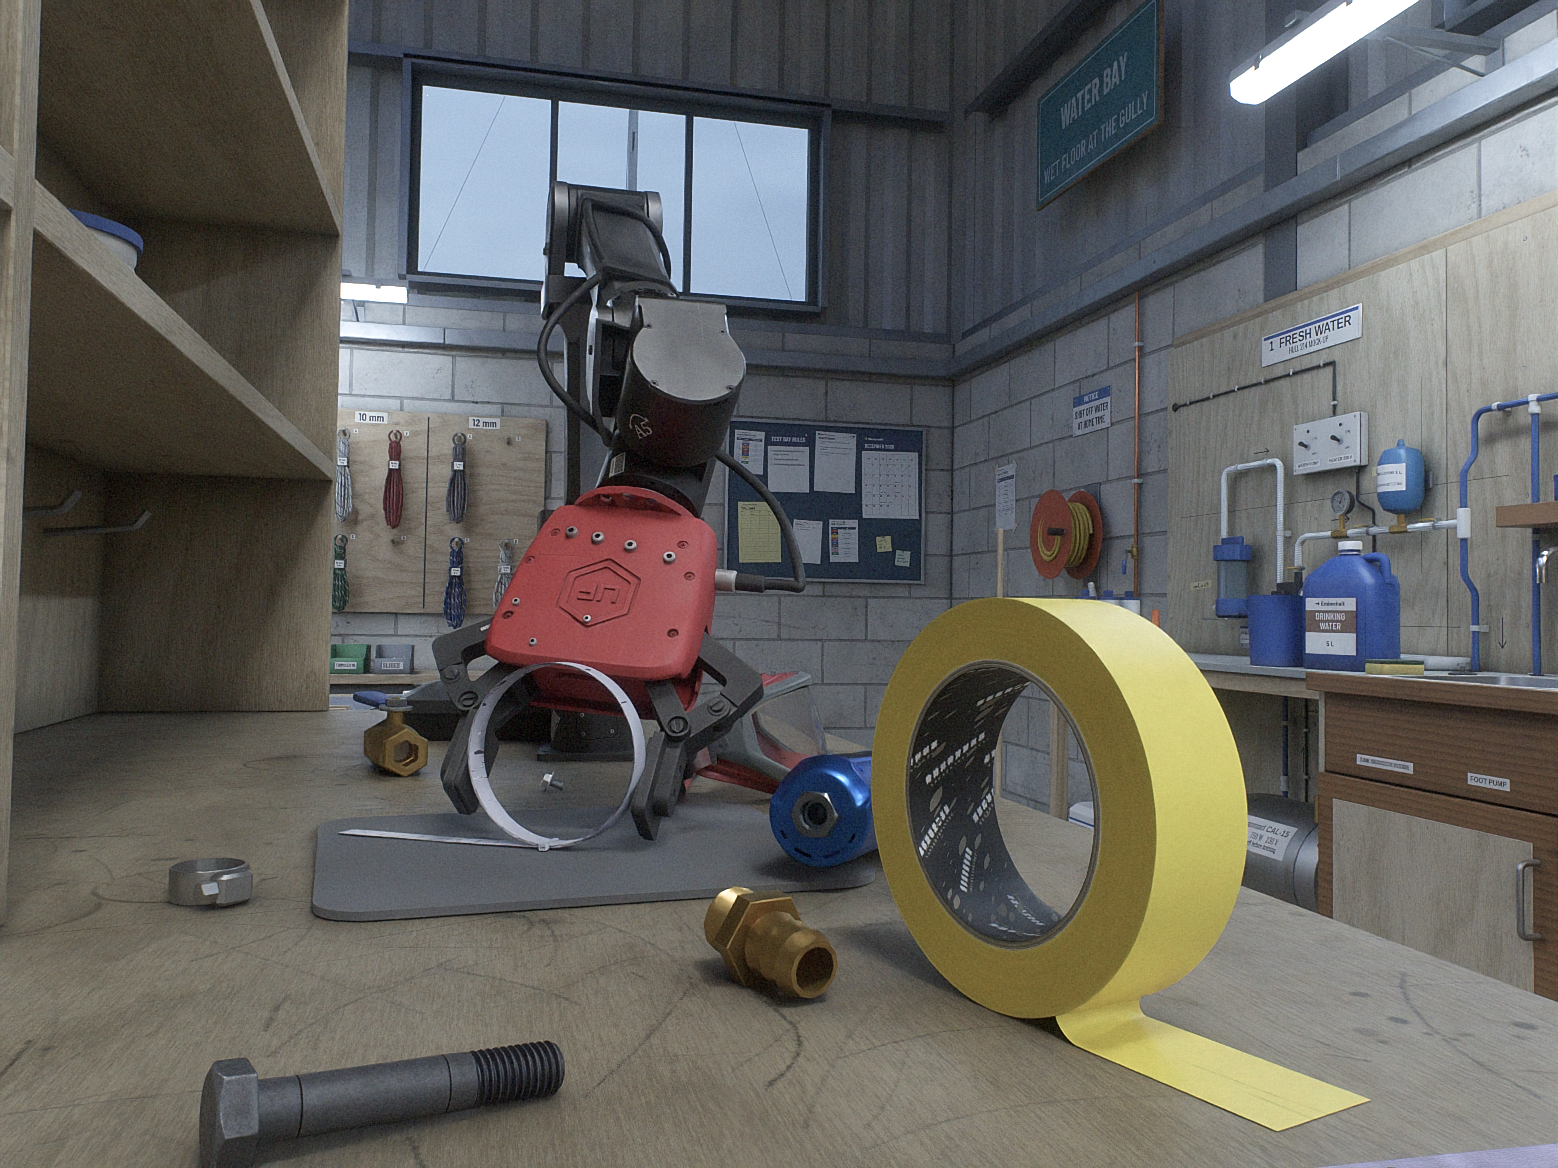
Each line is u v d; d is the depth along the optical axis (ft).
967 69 21.276
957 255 21.120
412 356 18.237
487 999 1.127
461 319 18.425
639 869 1.642
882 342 20.009
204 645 4.050
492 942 1.319
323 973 1.200
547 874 1.602
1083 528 15.059
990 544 18.650
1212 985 1.207
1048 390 16.847
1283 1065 0.994
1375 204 10.701
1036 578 17.061
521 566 1.975
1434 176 10.041
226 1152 0.757
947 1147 0.830
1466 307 9.398
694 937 1.352
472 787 1.831
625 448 2.098
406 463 18.095
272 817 2.070
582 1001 1.126
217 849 1.795
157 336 1.949
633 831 1.922
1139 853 0.978
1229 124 13.978
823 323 20.460
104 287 1.654
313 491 4.146
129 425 2.940
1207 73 14.325
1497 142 9.421
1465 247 9.423
